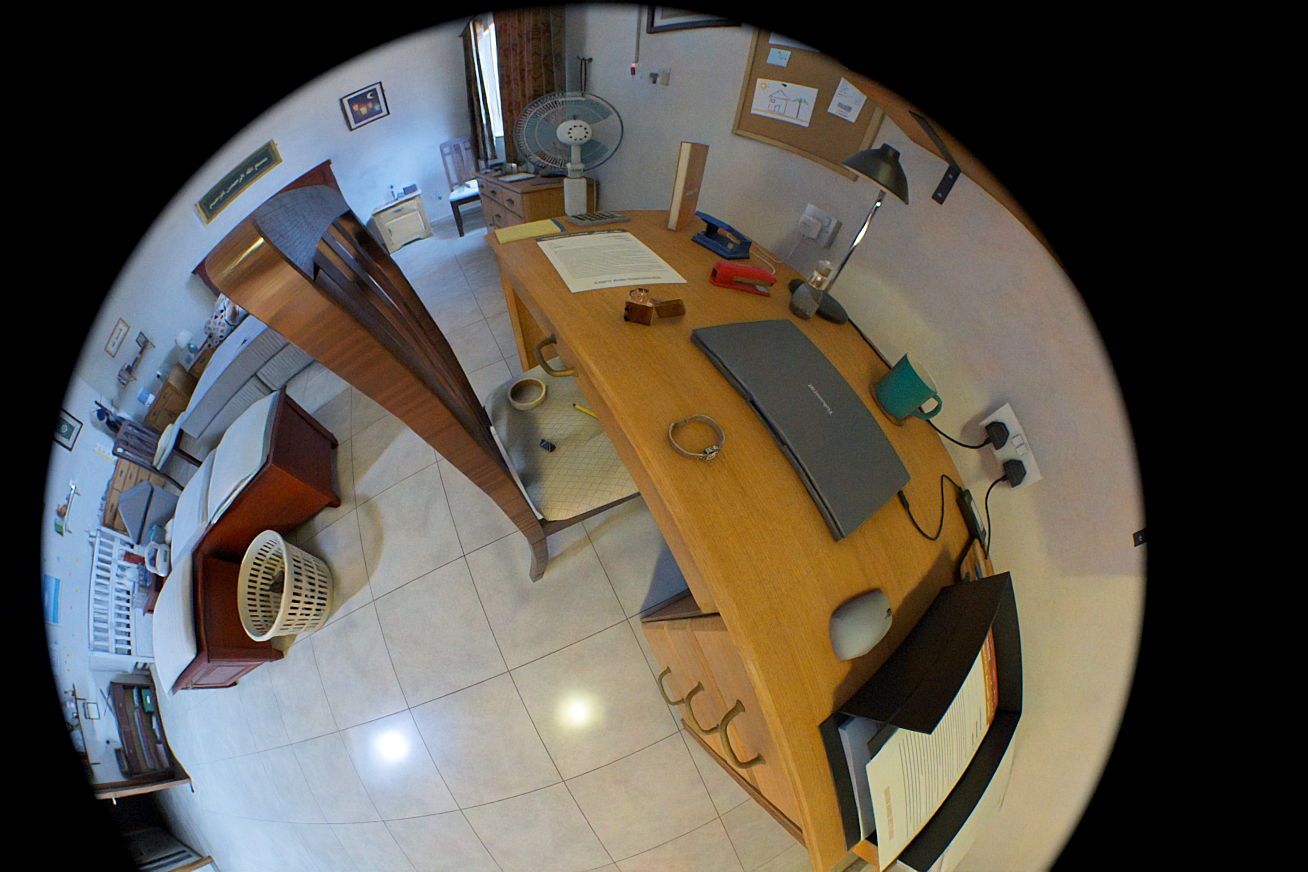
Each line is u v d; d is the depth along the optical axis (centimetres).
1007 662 15.0
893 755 16.2
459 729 91.2
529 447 64.1
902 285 24.7
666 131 32.9
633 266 40.1
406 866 73.9
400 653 96.5
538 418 65.6
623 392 32.6
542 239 43.5
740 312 37.7
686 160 26.5
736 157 29.3
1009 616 15.2
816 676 25.7
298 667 92.7
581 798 86.4
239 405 109.8
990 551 29.5
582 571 104.0
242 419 63.3
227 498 59.3
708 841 81.1
